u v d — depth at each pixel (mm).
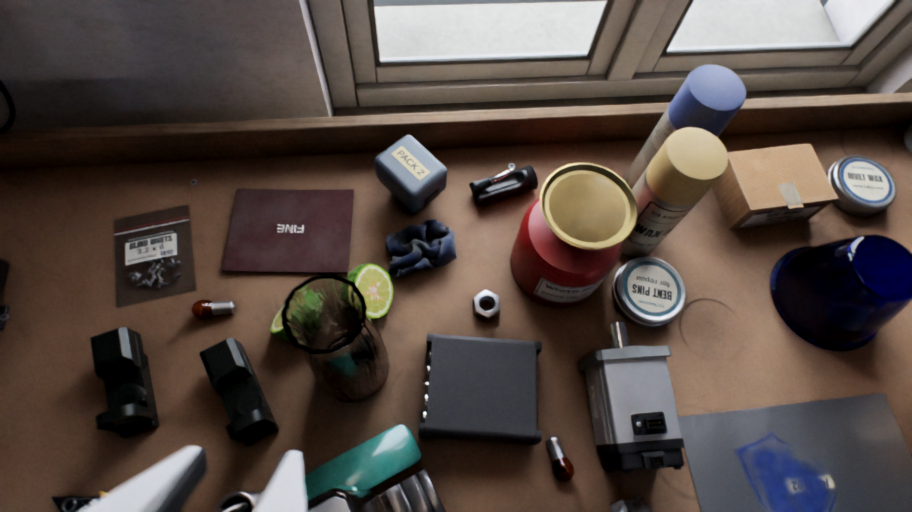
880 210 726
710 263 699
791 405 628
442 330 643
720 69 574
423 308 653
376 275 626
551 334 648
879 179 733
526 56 821
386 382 615
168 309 635
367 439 589
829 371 649
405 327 642
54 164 694
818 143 787
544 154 753
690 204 560
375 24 734
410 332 640
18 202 680
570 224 538
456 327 645
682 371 639
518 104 887
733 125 760
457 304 657
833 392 638
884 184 730
